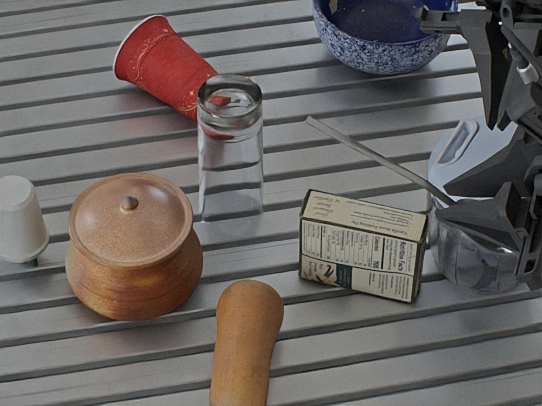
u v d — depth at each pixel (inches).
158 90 53.97
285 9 59.41
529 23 40.21
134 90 56.26
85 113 54.99
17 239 47.65
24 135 54.14
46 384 46.32
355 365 47.08
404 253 46.88
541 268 36.37
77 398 45.99
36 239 48.14
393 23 58.22
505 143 46.40
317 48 57.76
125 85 56.10
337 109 55.36
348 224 46.75
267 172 53.00
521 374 46.89
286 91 56.05
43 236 48.52
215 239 50.73
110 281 46.55
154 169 53.53
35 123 54.59
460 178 40.09
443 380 47.02
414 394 46.31
